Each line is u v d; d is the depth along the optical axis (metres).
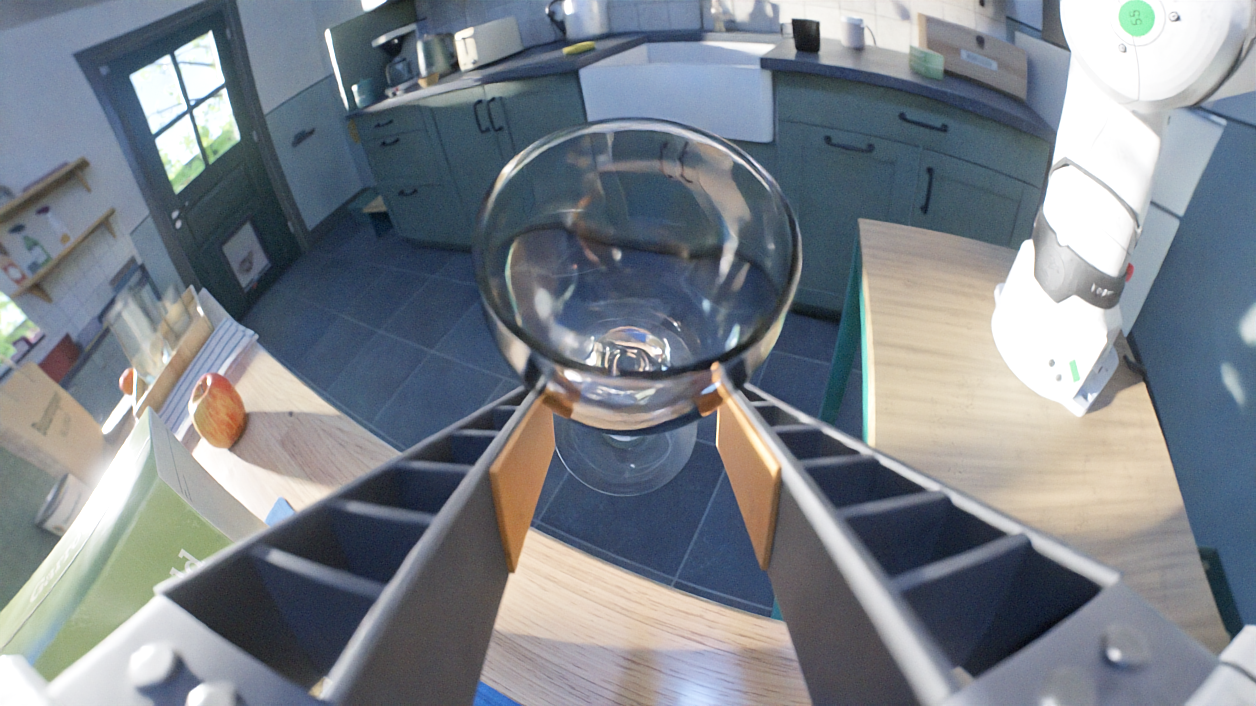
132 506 0.055
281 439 0.316
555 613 0.211
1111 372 0.275
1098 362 0.254
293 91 2.144
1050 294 0.263
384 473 0.052
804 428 0.068
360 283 2.223
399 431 1.452
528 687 0.180
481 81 1.327
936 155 0.933
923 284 0.420
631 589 0.218
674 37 1.416
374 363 1.726
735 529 1.096
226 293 2.147
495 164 1.635
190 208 1.649
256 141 2.018
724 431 0.092
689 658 0.187
